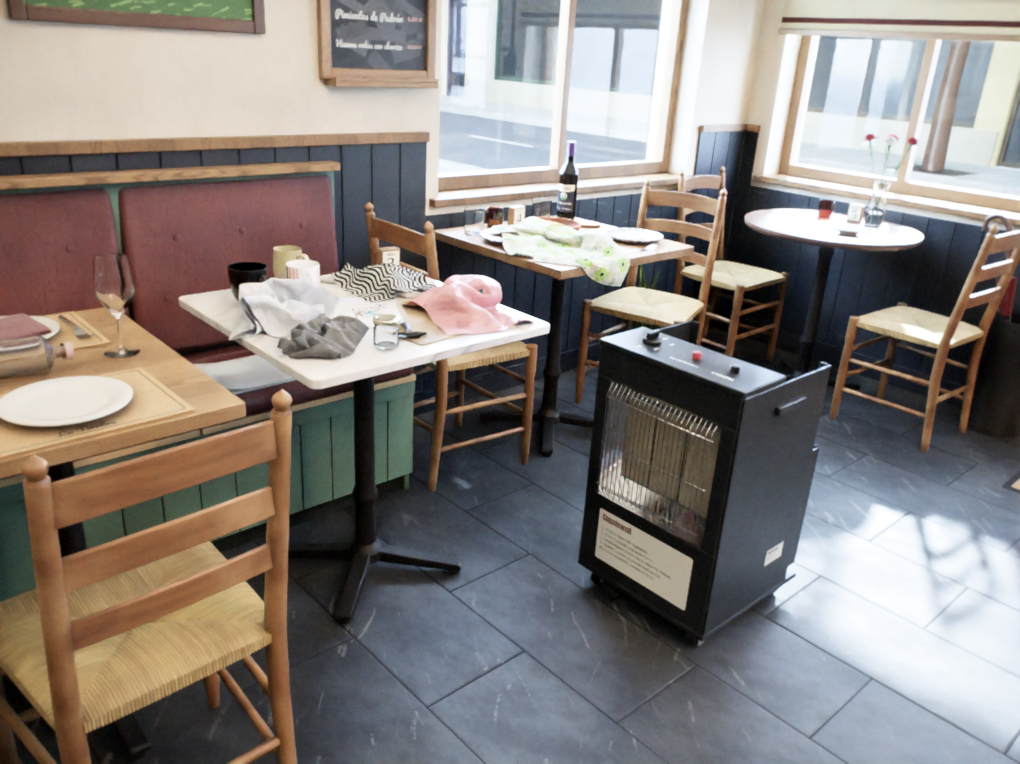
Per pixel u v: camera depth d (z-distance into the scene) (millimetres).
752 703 1916
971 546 2609
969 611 2293
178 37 2279
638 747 1776
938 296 3672
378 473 2607
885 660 2082
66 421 1340
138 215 2298
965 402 3393
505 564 2378
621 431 2044
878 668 2053
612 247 2752
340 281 2242
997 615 2283
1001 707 1950
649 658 2041
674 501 1963
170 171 2292
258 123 2505
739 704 1911
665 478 2060
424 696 1879
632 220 3819
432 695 1883
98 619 1132
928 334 3162
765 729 1844
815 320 3663
